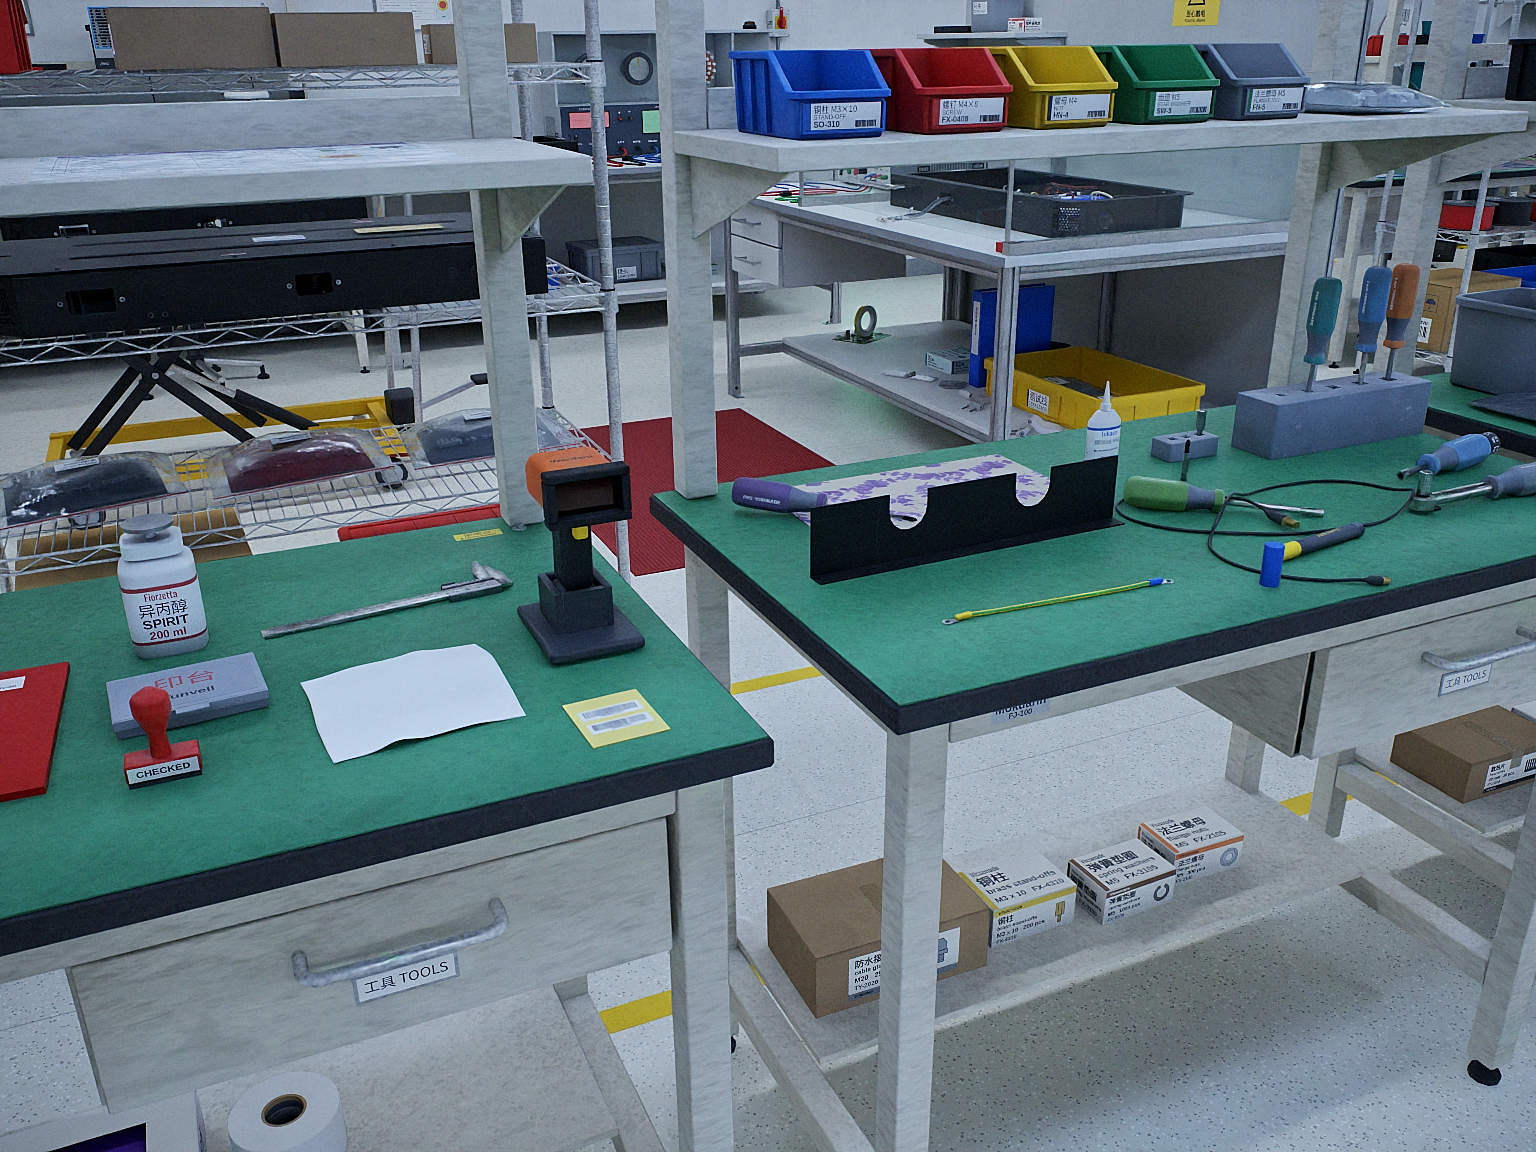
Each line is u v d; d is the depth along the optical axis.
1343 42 1.636
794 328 6.220
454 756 0.951
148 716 0.899
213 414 3.761
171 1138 1.317
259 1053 0.923
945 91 1.200
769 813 2.323
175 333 2.141
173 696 1.007
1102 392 4.145
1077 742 2.543
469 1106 1.438
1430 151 1.559
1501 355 1.829
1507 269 5.327
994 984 1.613
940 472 1.556
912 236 3.571
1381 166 1.625
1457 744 2.005
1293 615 1.171
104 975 0.854
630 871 1.003
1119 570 1.266
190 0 5.604
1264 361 3.947
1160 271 4.296
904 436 4.511
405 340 6.074
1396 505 1.431
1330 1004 1.848
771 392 5.096
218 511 2.666
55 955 0.830
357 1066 1.496
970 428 3.924
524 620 1.148
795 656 2.913
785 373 5.384
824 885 1.657
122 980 0.860
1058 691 1.078
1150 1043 1.781
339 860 0.857
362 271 2.272
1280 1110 1.667
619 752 0.954
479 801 0.894
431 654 1.102
